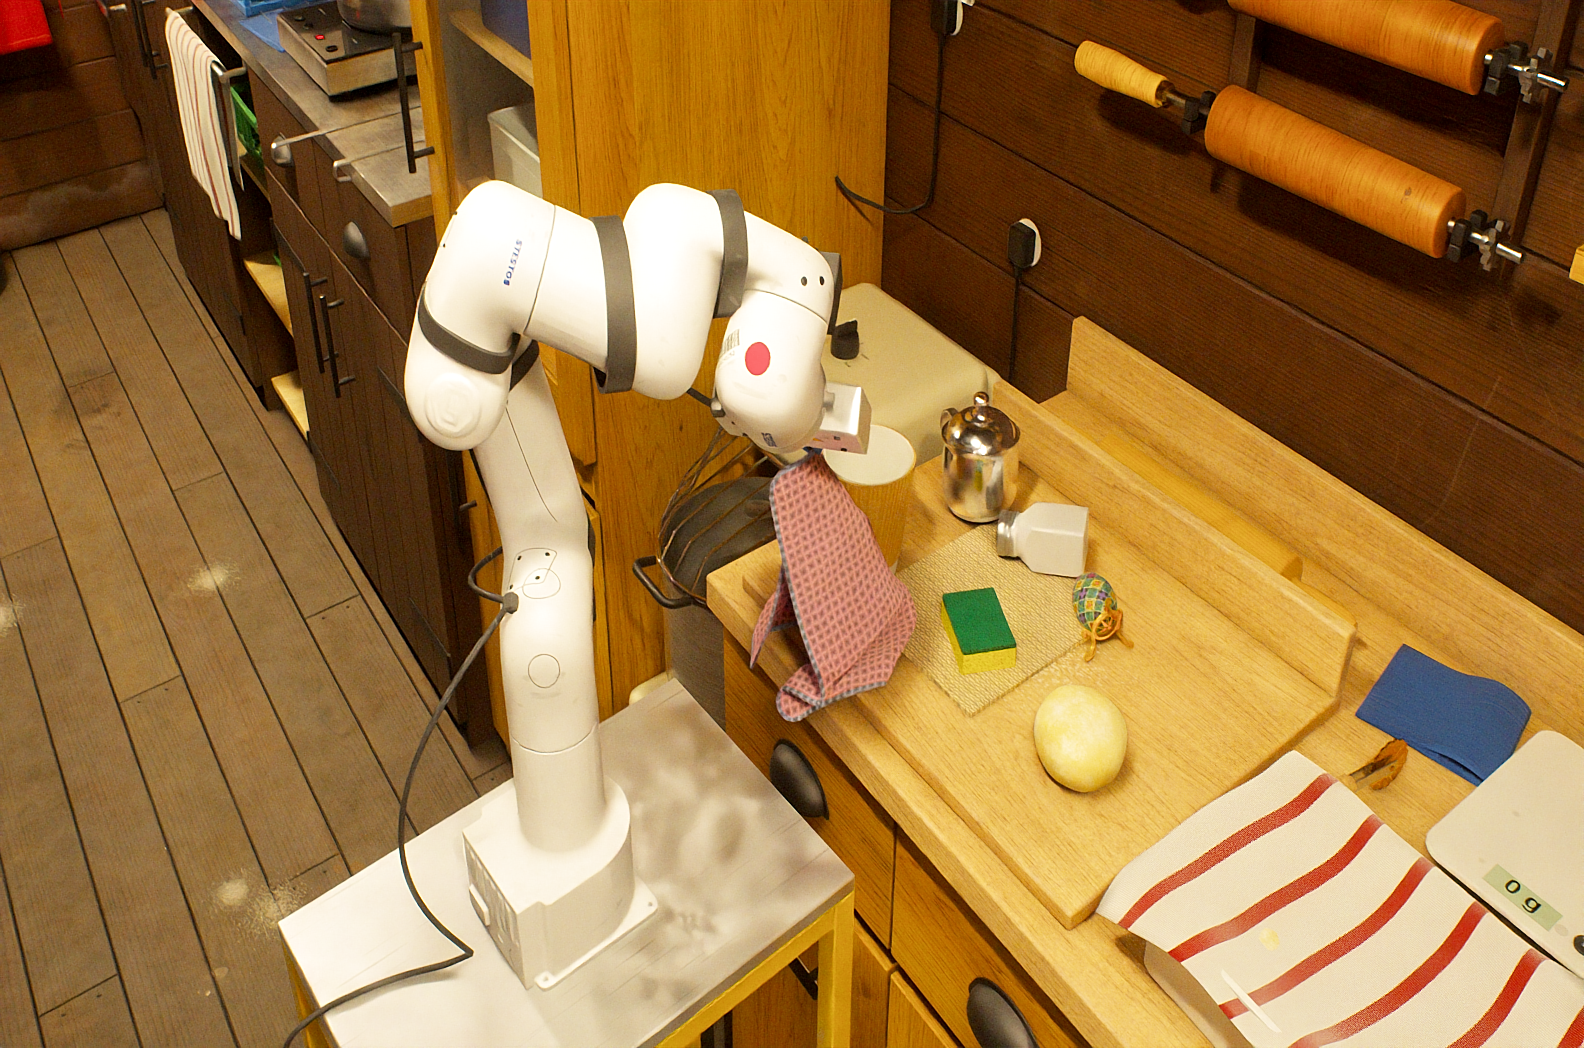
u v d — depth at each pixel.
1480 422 1.345
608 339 0.984
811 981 1.502
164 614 2.980
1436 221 1.218
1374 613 1.468
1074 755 1.231
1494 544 1.364
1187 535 1.448
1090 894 1.170
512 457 1.173
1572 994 1.029
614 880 1.217
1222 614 1.438
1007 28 1.757
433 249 2.248
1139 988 1.124
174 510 3.259
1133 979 1.130
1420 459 1.410
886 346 1.844
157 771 2.637
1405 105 1.329
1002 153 1.823
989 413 1.520
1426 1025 1.036
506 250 0.959
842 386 1.132
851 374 1.791
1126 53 1.603
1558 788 1.256
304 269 2.772
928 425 1.772
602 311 0.984
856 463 1.497
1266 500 1.567
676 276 0.997
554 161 1.731
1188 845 1.137
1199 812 1.161
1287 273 1.491
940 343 1.848
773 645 1.436
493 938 1.243
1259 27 1.427
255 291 3.441
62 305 4.005
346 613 2.980
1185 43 1.529
